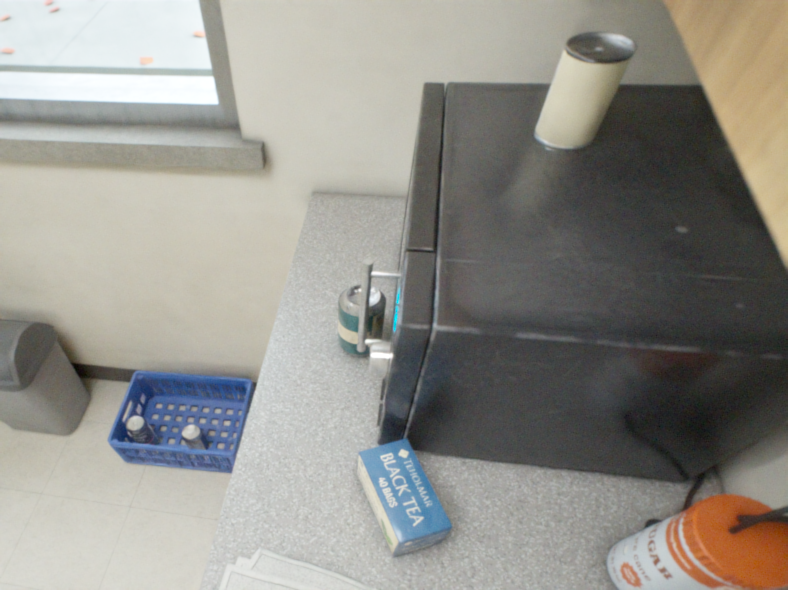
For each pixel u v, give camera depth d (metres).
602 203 0.557
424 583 0.618
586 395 0.526
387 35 0.794
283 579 0.608
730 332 0.450
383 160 0.978
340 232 0.988
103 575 1.533
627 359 0.467
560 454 0.645
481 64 0.808
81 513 1.648
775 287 0.476
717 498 0.484
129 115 1.029
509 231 0.540
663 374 0.477
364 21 0.783
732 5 0.222
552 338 0.460
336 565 0.636
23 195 1.203
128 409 1.865
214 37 0.877
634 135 0.624
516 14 0.746
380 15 0.773
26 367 1.480
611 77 0.545
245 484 0.705
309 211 1.029
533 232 0.537
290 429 0.749
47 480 1.722
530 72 0.807
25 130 1.058
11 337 1.445
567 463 0.663
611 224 0.537
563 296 0.485
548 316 0.472
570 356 0.476
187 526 1.605
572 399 0.536
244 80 0.889
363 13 0.774
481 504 0.670
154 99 1.003
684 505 0.648
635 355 0.460
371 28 0.790
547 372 0.503
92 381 1.947
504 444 0.645
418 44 0.798
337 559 0.640
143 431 1.637
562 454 0.644
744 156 0.200
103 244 1.304
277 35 0.819
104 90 1.035
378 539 0.652
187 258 1.300
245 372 1.737
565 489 0.674
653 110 0.651
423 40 0.793
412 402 0.599
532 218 0.550
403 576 0.624
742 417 0.516
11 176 1.159
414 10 0.761
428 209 0.570
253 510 0.683
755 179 0.192
